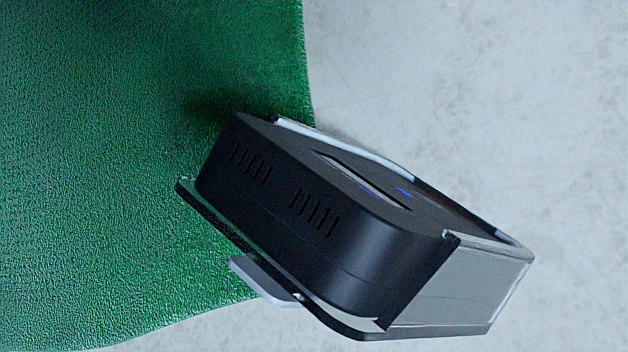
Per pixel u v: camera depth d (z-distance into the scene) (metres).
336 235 0.145
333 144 0.212
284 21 0.280
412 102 0.243
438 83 0.239
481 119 0.227
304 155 0.166
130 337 0.302
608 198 0.201
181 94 0.309
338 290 0.145
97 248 0.326
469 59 0.233
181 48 0.314
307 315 0.255
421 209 0.184
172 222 0.299
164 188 0.306
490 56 0.229
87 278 0.326
